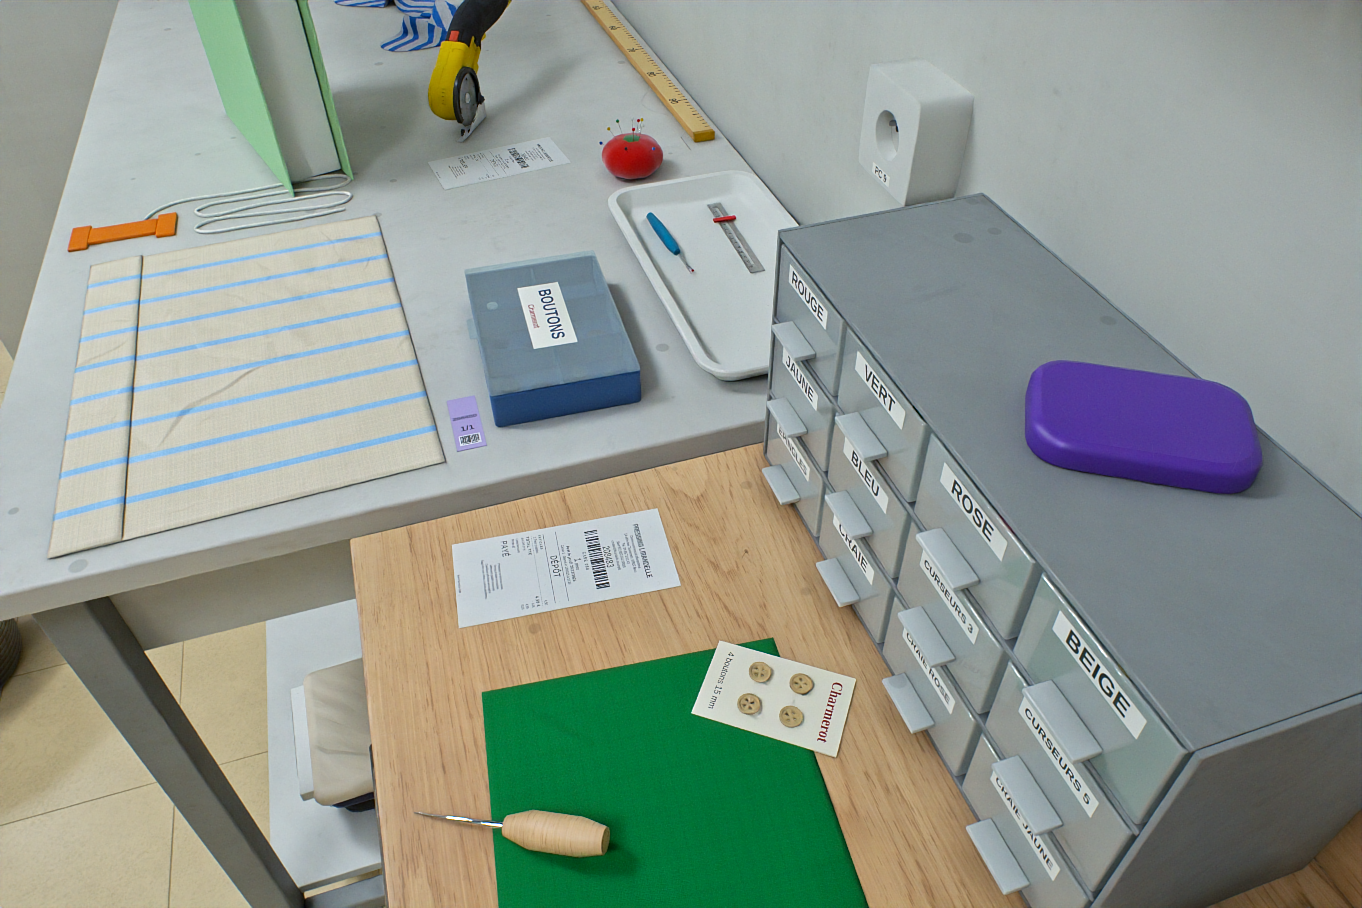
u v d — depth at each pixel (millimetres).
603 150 1154
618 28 1506
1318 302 497
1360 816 512
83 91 1912
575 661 655
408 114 1307
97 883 1448
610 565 717
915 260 631
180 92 1371
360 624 681
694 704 629
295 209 1113
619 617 682
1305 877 543
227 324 948
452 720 623
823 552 719
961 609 527
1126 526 457
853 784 587
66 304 980
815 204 1063
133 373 889
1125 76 589
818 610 684
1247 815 438
